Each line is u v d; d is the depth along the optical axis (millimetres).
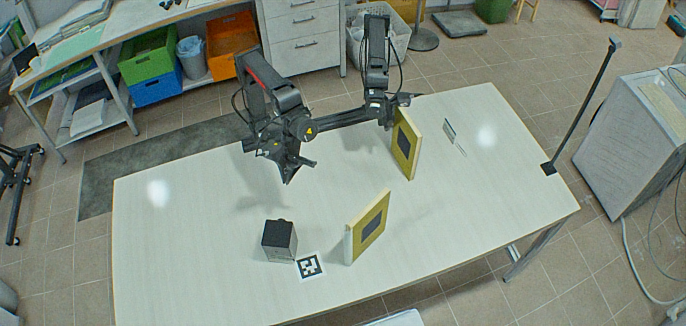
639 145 1774
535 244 1602
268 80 984
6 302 1597
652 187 1932
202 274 1164
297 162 1029
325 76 2955
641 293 1838
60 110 2863
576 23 3727
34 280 1853
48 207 2214
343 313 1887
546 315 1832
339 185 1373
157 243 1223
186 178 1390
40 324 1675
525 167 1422
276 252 1123
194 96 2854
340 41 2654
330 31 2558
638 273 1923
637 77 1804
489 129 1538
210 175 1398
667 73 1881
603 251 2041
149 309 1077
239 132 2606
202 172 1407
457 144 1487
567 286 1924
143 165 2441
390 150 1467
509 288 1943
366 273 1179
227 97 2831
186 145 2544
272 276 1169
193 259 1194
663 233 2082
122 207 1307
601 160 2150
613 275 1936
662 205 2226
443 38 3303
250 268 1183
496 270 2012
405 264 1196
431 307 1900
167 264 1178
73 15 1962
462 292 1944
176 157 2480
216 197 1341
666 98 1702
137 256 1188
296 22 2357
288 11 2313
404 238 1250
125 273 1146
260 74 999
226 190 1359
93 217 2183
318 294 1137
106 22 2059
